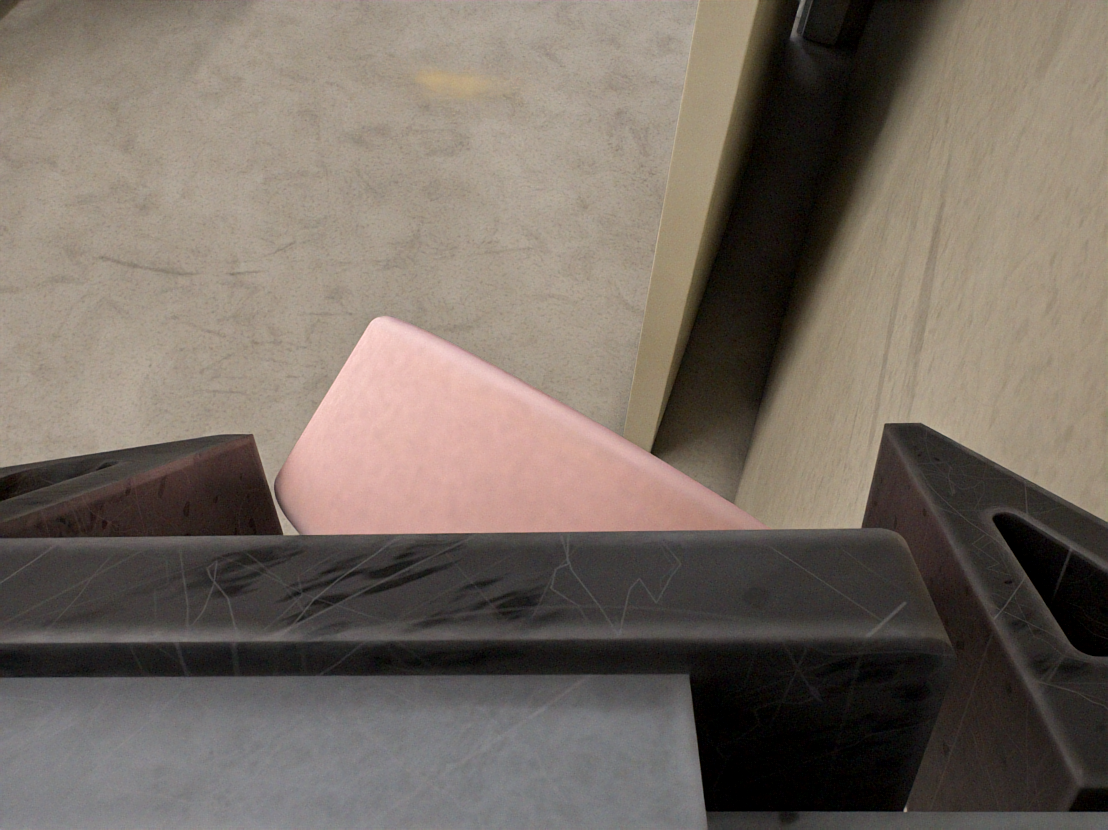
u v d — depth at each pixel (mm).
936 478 87
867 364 480
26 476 77
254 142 1442
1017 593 73
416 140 1451
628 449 77
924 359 355
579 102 1504
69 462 81
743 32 583
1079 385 201
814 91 1529
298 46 1565
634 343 1252
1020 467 220
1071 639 80
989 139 362
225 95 1497
